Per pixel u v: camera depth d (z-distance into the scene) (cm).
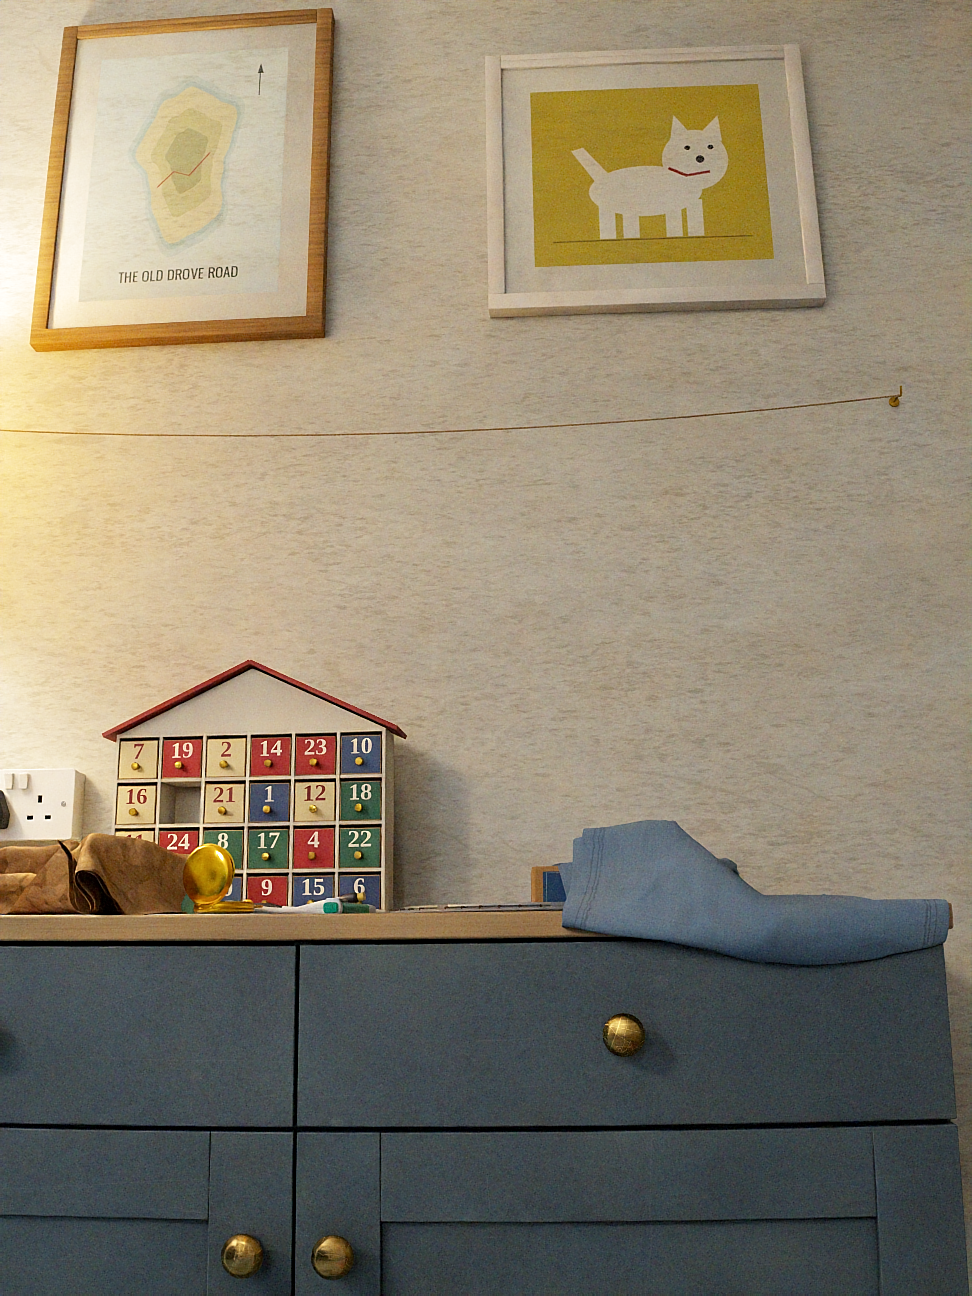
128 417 159.2
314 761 134.7
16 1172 98.7
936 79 164.9
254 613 151.8
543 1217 95.8
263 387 159.1
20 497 157.4
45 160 169.6
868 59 166.2
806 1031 98.0
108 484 157.1
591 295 157.0
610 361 157.3
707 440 154.0
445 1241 96.5
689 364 156.6
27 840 143.7
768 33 168.0
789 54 164.2
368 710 148.1
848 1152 95.6
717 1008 98.9
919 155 162.1
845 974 98.9
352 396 158.1
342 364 159.3
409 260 162.4
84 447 158.6
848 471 152.0
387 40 171.1
